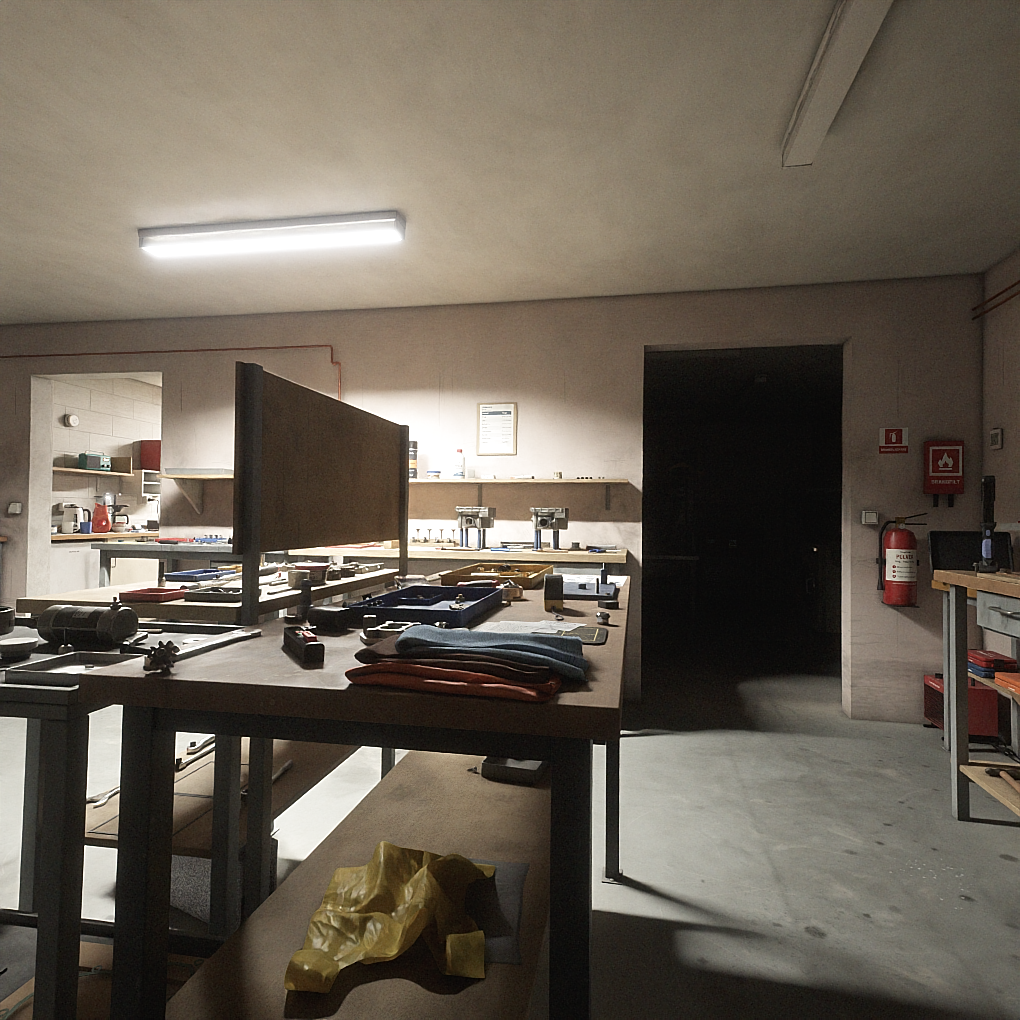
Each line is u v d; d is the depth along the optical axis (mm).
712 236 2968
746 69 1880
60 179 2562
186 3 1675
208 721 724
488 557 3215
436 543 3709
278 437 1374
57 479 5520
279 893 1065
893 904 1819
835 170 2412
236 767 1264
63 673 807
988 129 2171
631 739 3097
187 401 4288
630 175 2450
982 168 2405
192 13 1706
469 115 2099
